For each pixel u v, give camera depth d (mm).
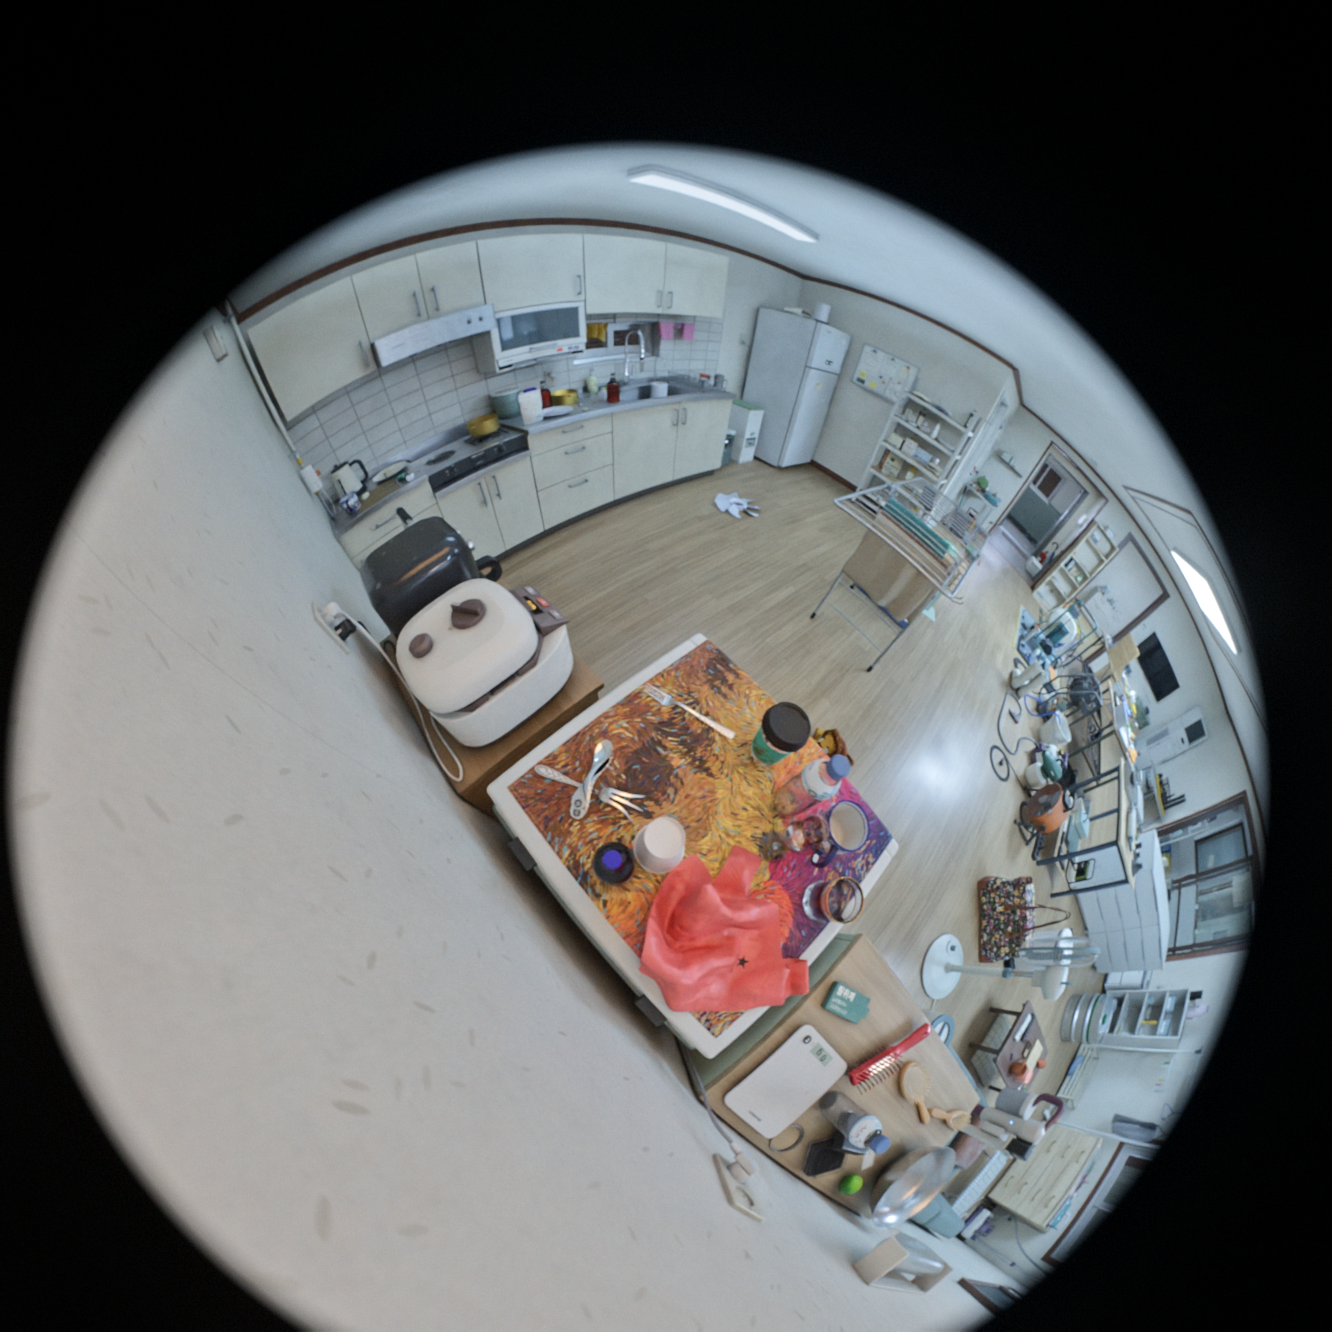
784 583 2017
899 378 1209
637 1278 80
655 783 664
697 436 1942
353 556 1237
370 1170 64
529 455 1451
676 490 2347
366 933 198
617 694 719
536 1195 119
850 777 1623
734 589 1973
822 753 689
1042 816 1334
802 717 568
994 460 1817
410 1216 56
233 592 184
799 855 628
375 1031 140
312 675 338
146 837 53
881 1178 365
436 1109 130
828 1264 138
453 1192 85
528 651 607
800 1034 532
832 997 551
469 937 353
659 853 520
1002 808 1589
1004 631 2140
